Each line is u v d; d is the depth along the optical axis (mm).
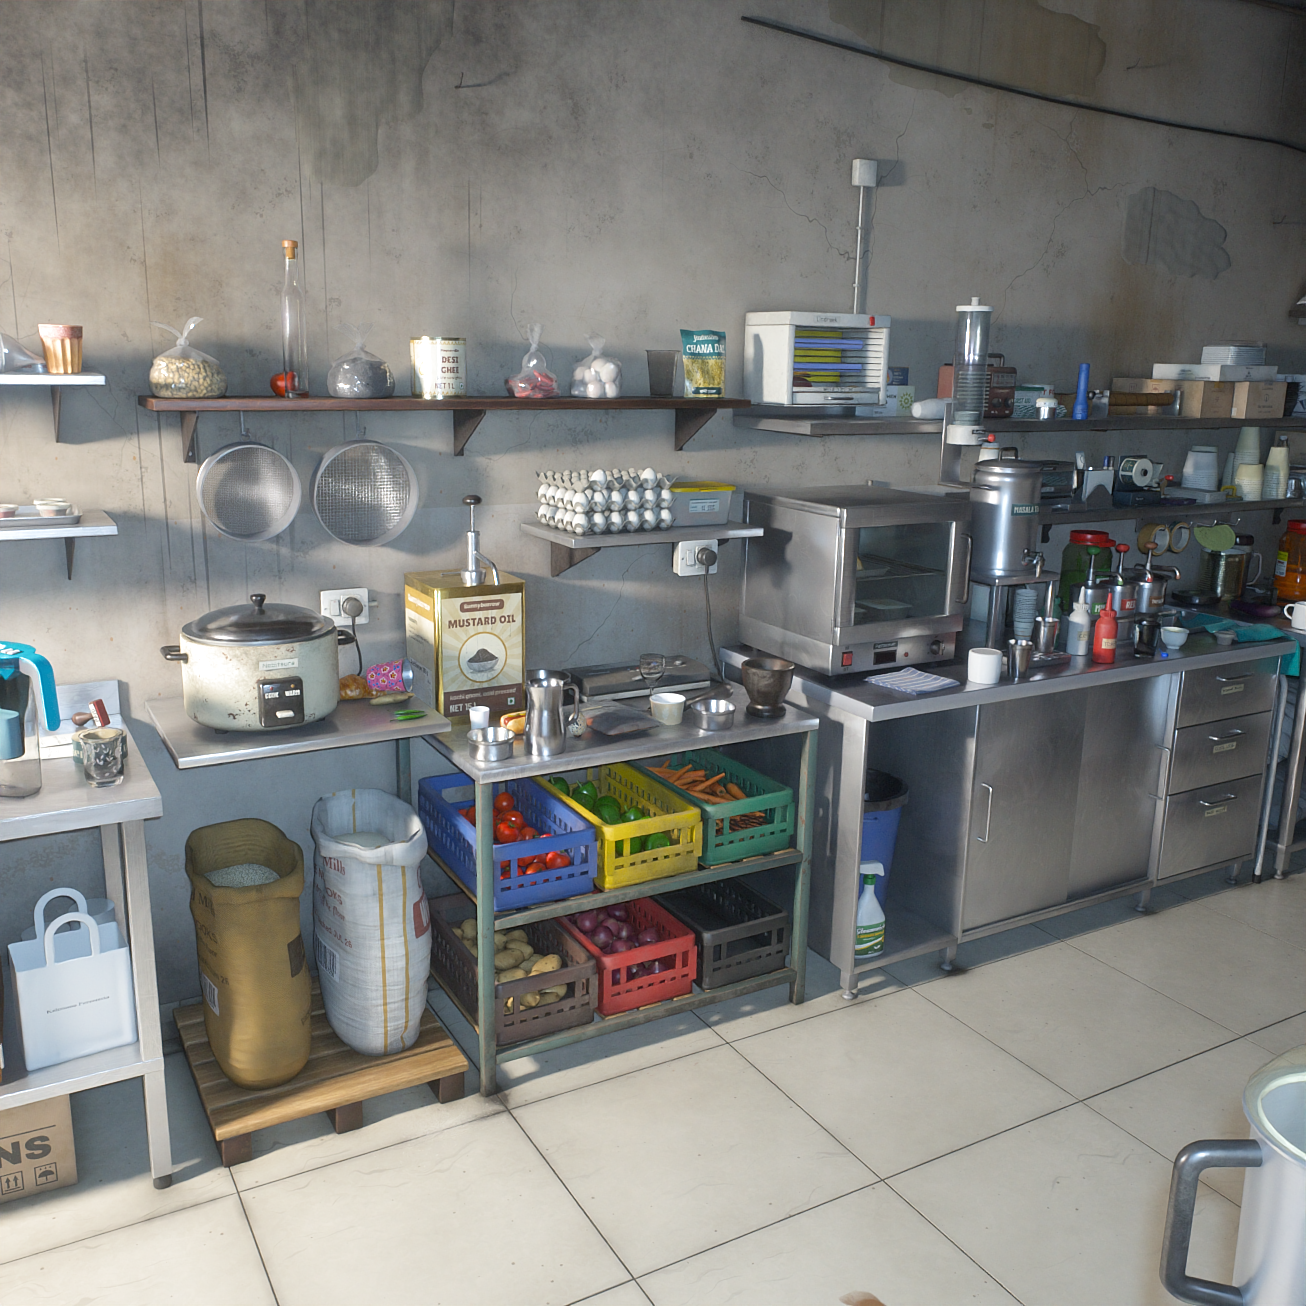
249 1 2666
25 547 2675
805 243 3501
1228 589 4489
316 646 2624
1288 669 3922
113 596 2785
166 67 2615
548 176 3083
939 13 3560
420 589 2979
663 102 3195
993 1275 2333
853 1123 2787
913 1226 2460
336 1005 2852
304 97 2761
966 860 3391
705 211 3322
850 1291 2286
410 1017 2837
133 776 2422
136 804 2303
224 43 2660
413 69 2864
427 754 3254
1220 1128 2796
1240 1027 3224
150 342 2712
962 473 3984
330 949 2857
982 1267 2354
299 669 2597
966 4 3599
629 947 3170
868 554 3680
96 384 2435
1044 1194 2562
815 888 3356
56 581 2720
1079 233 4016
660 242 3275
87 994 2436
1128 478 3957
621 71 3120
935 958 3562
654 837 3056
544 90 3032
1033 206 3894
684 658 3442
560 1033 2946
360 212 2875
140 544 2790
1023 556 3507
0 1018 2485
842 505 3175
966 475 3994
